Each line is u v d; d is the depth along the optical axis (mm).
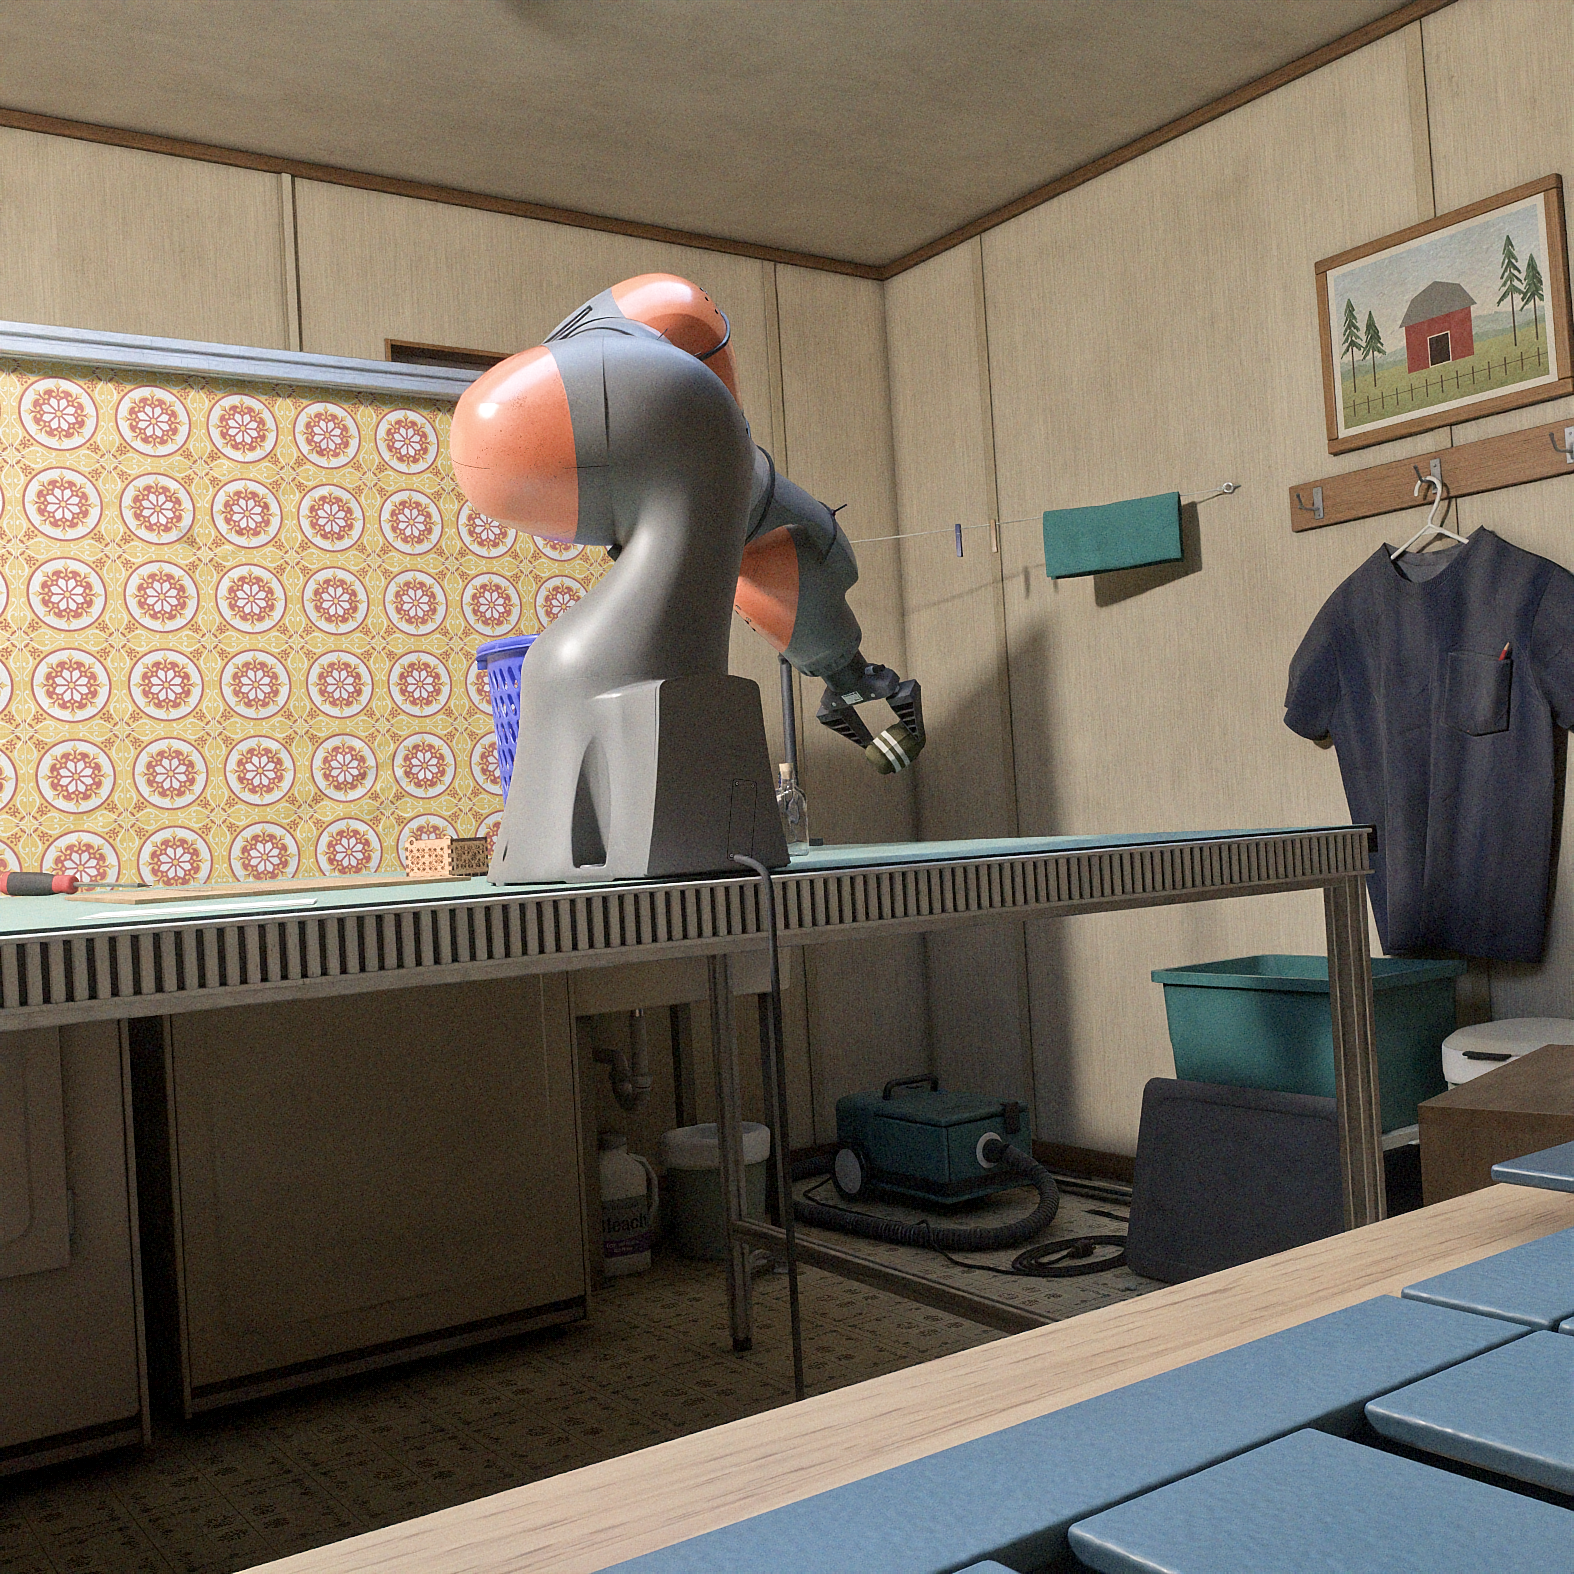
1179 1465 220
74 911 1281
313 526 2389
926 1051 4263
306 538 2382
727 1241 2688
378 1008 2619
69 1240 2255
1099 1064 3773
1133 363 3608
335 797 2387
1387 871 2984
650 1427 2355
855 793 4173
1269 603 3332
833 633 2028
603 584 1304
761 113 3312
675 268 3943
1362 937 1654
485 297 3651
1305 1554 192
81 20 2775
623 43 2981
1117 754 3692
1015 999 3998
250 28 2841
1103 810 3733
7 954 929
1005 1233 3201
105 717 2217
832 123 3380
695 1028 3866
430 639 2480
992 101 3319
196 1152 2449
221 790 2297
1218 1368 257
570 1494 242
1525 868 2861
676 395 1288
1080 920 3806
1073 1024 3837
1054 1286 2934
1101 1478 218
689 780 1225
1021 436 3908
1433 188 2990
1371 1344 264
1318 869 1559
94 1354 2287
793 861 1537
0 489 2158
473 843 1703
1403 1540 194
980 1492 215
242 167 3346
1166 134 3482
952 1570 195
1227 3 2961
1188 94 3338
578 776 1259
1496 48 2879
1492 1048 2604
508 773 1881
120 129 3200
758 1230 2604
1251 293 3339
